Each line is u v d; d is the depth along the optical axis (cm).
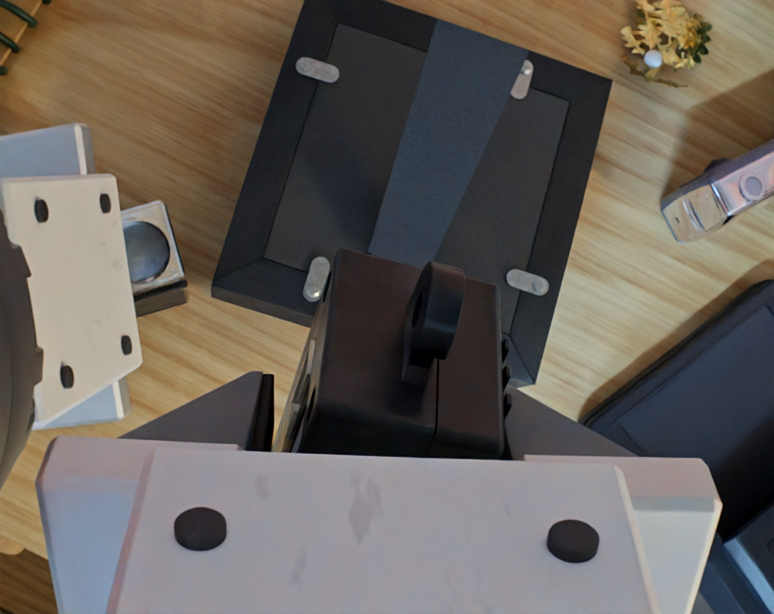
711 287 48.1
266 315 44.9
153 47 45.4
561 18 48.5
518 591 12.1
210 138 45.3
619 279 47.5
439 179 40.2
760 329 46.6
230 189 45.2
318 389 16.0
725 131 49.1
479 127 39.2
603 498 13.5
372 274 18.1
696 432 45.6
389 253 41.8
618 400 45.3
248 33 46.1
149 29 45.4
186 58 45.6
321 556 12.4
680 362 45.7
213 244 44.9
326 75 42.6
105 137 44.6
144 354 43.9
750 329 46.5
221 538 12.4
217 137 45.4
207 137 45.3
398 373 16.6
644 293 47.6
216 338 44.5
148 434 17.0
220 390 18.9
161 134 45.0
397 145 42.8
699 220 45.2
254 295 41.3
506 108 43.7
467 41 37.7
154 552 12.3
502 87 38.4
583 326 47.0
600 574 12.3
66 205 29.6
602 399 46.8
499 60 37.9
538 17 48.3
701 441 45.6
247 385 19.2
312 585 12.0
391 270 18.3
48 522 15.4
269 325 44.9
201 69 45.6
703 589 42.4
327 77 42.6
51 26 44.8
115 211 33.8
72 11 45.0
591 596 12.0
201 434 17.2
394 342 17.1
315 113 42.4
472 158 39.8
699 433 45.6
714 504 15.5
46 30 44.7
